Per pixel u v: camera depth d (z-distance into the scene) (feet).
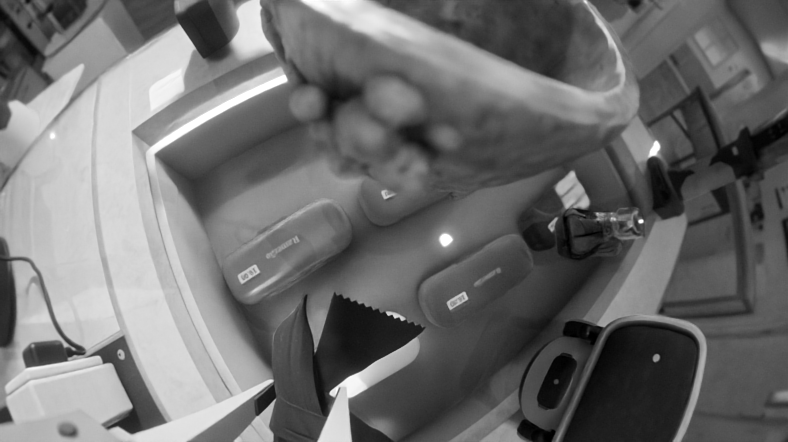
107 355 0.413
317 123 0.228
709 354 1.914
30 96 2.655
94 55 2.544
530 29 0.396
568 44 0.330
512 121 0.165
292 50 0.227
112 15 2.483
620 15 2.369
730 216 2.146
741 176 0.291
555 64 0.372
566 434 0.312
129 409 0.364
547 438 0.342
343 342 0.506
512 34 0.437
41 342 0.231
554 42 0.360
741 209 0.976
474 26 0.485
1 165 0.505
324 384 0.466
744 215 0.972
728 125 3.012
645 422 0.188
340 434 0.264
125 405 0.359
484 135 0.185
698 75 7.748
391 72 0.165
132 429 0.360
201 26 0.533
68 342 0.349
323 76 0.212
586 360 0.397
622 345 0.331
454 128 0.192
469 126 0.181
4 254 0.324
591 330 0.416
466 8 0.457
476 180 0.302
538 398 0.417
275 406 0.371
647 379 0.239
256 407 0.356
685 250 3.186
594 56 0.276
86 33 2.053
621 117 0.175
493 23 0.452
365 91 0.176
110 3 2.344
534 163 0.220
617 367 0.314
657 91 7.149
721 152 0.379
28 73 2.358
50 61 1.724
